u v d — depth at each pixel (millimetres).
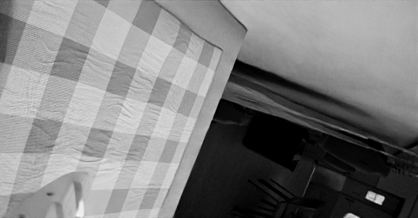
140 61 414
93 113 377
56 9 293
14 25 264
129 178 475
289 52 679
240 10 530
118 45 374
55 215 79
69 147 363
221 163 3152
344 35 448
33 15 276
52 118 331
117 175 450
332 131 1478
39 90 307
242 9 521
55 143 344
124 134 435
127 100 418
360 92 773
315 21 443
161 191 560
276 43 649
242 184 3887
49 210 76
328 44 519
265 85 1427
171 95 493
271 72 1024
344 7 360
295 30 519
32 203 77
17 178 315
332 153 1970
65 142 356
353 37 440
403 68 471
